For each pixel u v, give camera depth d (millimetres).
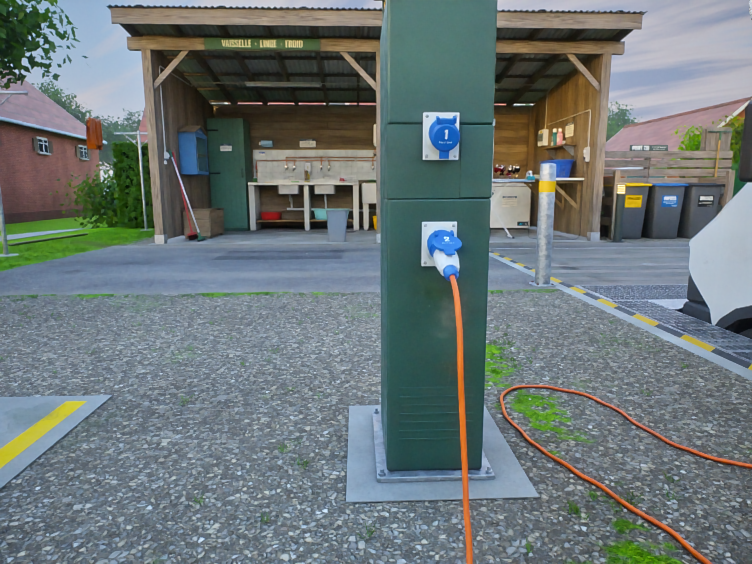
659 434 1496
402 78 1129
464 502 904
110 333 2621
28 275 4471
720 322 2748
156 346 2398
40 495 1219
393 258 1195
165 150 7181
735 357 2217
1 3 13461
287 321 2856
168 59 7374
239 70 8409
